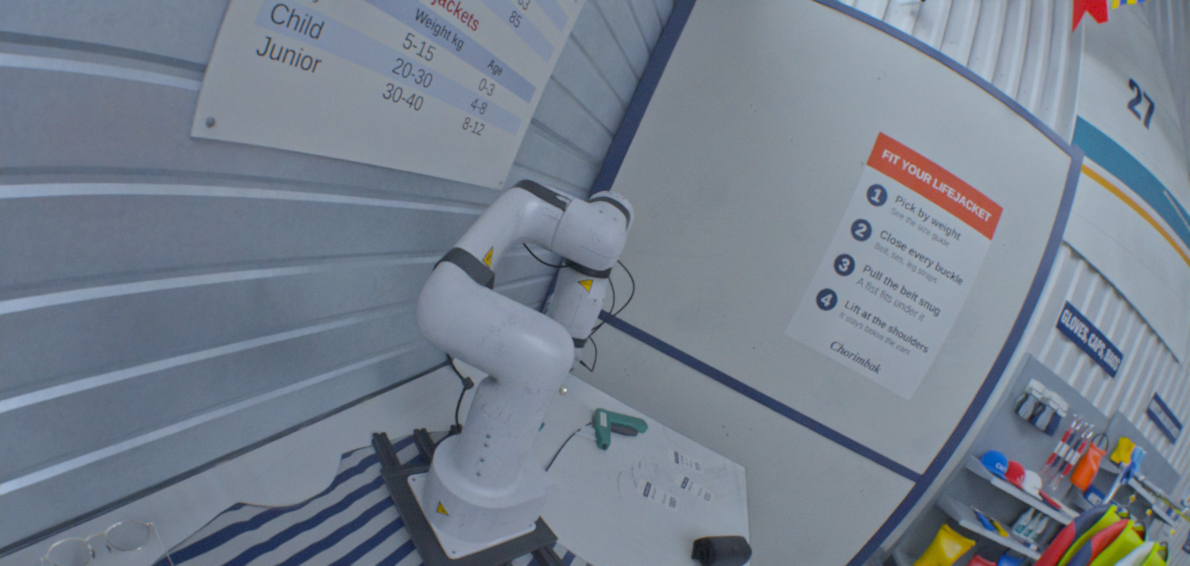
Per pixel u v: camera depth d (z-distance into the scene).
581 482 0.642
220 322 0.309
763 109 0.927
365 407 0.577
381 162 0.416
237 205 0.283
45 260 0.127
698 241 1.024
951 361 0.840
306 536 0.337
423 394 0.680
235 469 0.356
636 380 1.122
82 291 0.166
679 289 1.055
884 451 0.921
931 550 1.767
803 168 0.917
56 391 0.149
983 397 0.808
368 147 0.388
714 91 0.959
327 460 0.449
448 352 0.385
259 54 0.231
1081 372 1.505
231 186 0.273
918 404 0.880
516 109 0.599
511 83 0.553
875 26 0.792
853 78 0.840
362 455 0.486
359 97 0.344
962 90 0.741
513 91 0.567
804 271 0.948
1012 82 1.503
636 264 1.083
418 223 0.538
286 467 0.403
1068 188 0.651
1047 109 1.449
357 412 0.558
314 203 0.365
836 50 0.842
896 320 0.881
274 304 0.367
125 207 0.185
